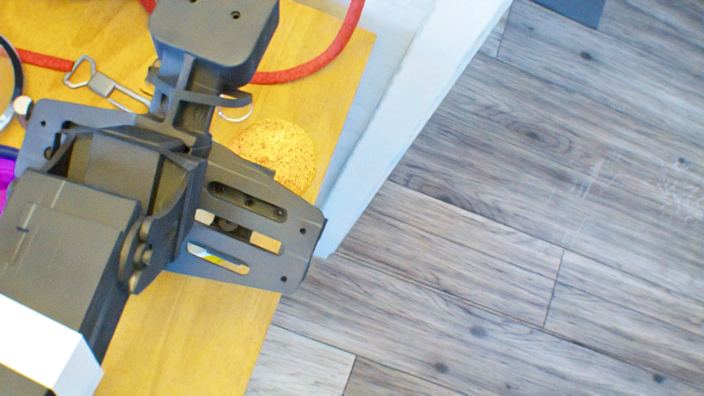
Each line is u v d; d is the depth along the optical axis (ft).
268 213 1.394
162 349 2.221
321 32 2.576
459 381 5.015
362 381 4.914
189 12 1.217
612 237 5.472
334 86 2.531
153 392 2.184
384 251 5.168
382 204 5.254
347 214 4.231
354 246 5.144
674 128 5.807
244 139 2.329
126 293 1.042
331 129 2.489
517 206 5.413
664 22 6.061
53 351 0.888
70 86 2.365
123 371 2.185
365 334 4.998
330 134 2.484
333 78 2.538
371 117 3.209
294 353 4.892
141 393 2.177
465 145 5.472
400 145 3.317
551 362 5.150
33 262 0.936
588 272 5.369
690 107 5.885
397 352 5.000
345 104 2.520
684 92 5.912
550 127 5.625
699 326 5.401
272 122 2.364
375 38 2.605
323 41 2.568
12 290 0.919
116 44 2.447
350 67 2.559
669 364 5.285
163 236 1.072
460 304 5.156
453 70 2.691
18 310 0.906
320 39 2.569
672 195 5.647
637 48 5.947
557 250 5.374
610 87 5.805
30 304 0.913
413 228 5.244
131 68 2.434
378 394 4.908
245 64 1.212
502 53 5.725
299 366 4.875
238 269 2.320
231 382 2.228
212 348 2.245
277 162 2.305
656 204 5.603
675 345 5.331
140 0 2.474
